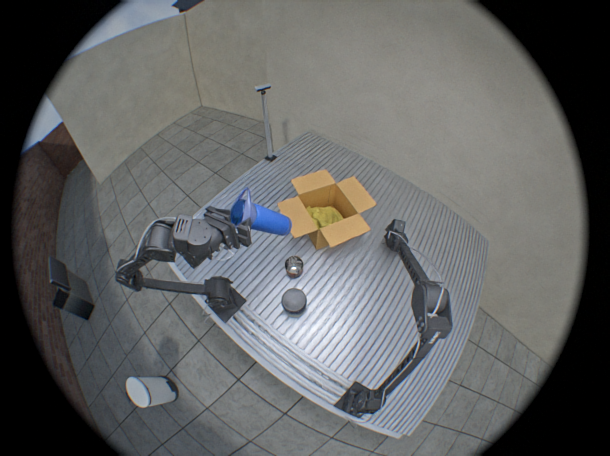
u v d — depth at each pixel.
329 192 1.006
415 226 1.050
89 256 1.745
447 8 0.274
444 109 0.760
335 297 0.859
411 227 1.033
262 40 1.793
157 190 2.331
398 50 0.665
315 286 0.888
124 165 2.813
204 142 2.869
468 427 0.658
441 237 0.995
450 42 0.418
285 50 1.057
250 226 0.495
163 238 0.370
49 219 1.796
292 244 0.986
